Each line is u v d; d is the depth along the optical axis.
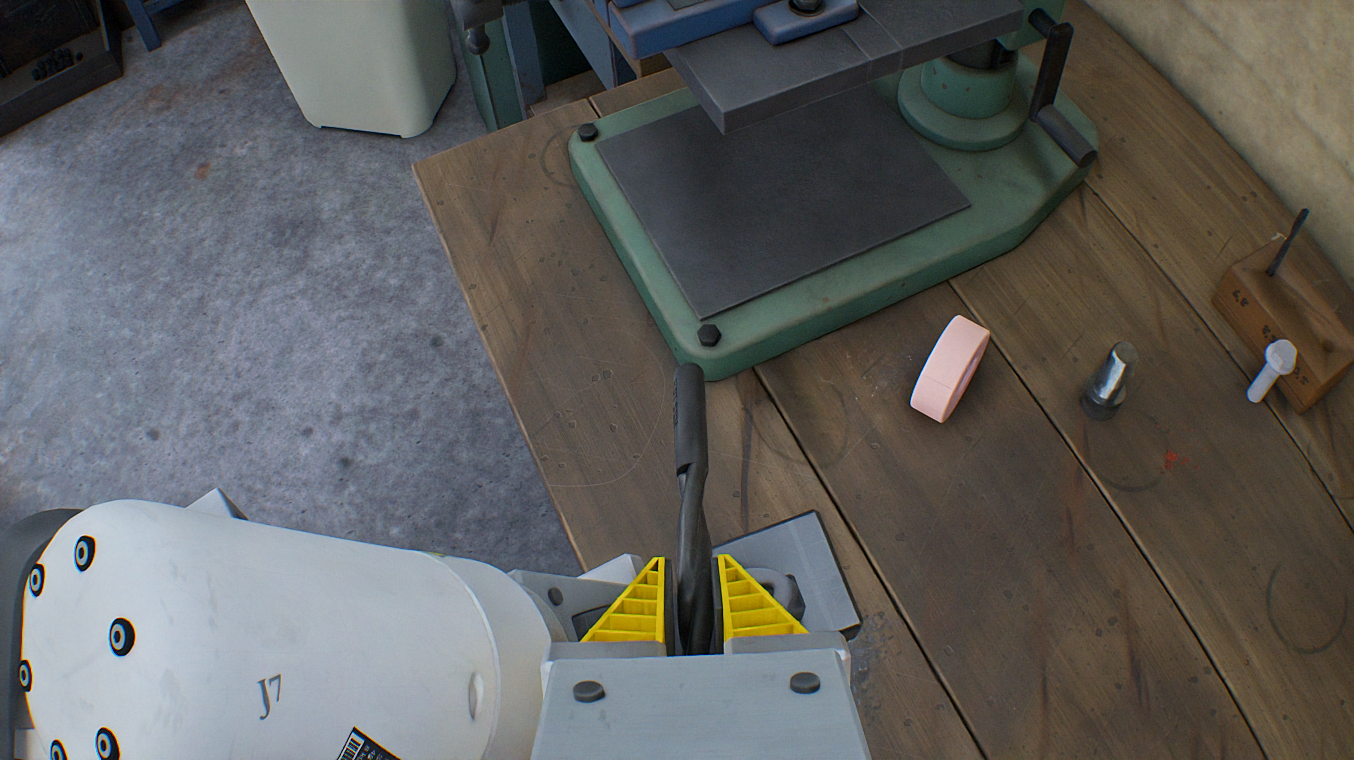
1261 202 0.776
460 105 2.184
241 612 0.185
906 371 0.708
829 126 0.796
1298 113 0.727
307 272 1.941
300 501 1.652
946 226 0.735
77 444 1.741
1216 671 0.561
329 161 2.116
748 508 0.657
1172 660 0.567
